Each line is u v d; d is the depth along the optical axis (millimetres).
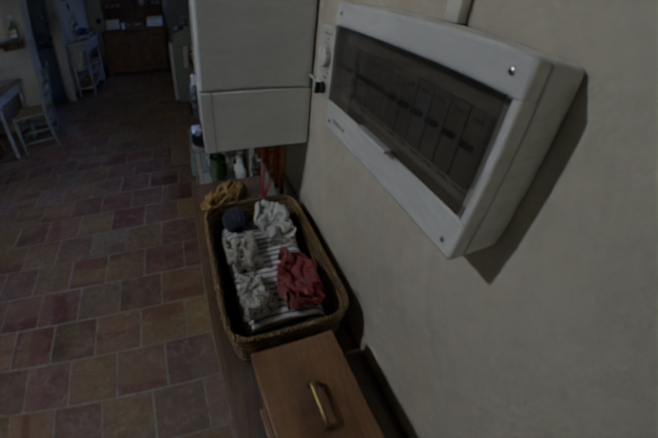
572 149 253
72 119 3542
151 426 1185
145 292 1745
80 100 4083
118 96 4251
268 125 840
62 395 1190
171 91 4508
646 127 187
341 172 747
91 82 4165
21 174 2509
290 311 741
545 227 294
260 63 724
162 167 2815
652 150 186
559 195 274
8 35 2379
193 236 2161
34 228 2000
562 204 272
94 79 4234
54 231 2010
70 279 1720
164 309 1677
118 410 1207
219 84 717
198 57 658
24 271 1692
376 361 741
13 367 1218
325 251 953
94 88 4181
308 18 696
